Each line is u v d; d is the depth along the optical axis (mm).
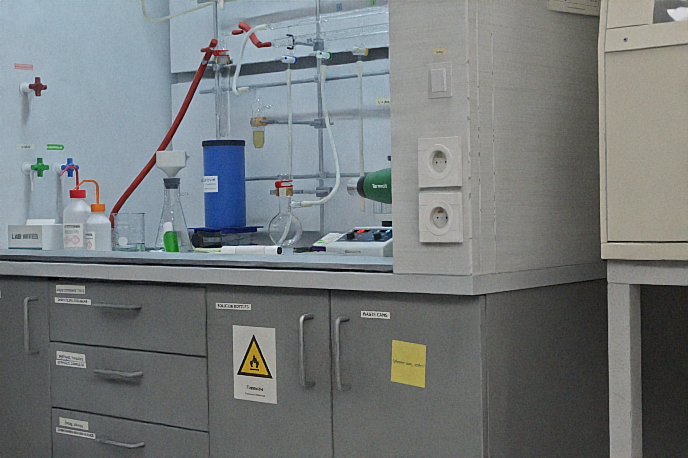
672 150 1833
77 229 3017
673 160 1832
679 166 1826
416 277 2088
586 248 2310
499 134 2076
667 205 1841
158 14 3668
